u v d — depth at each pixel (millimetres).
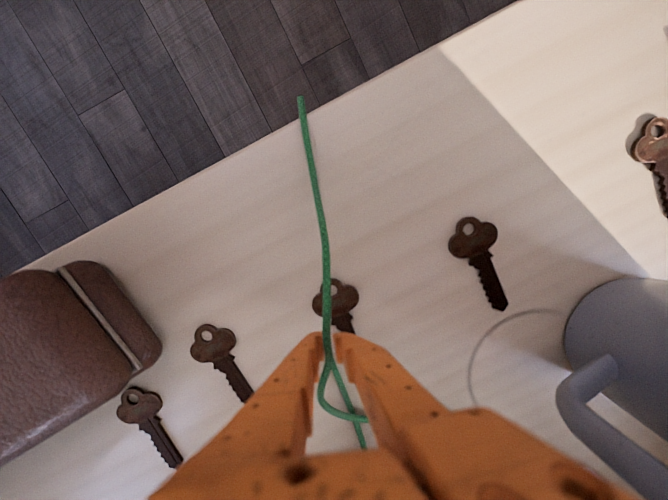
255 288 128
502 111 118
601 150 122
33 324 89
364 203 123
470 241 124
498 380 137
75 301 100
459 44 114
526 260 128
